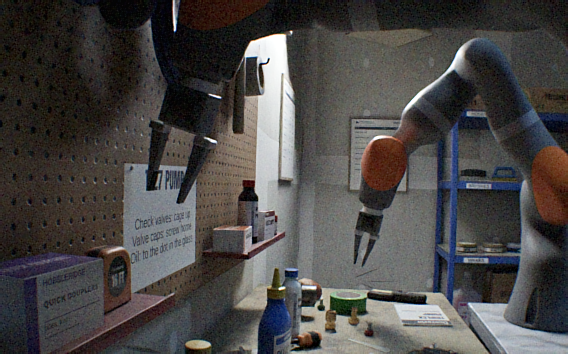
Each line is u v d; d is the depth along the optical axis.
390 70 2.711
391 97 2.707
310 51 2.797
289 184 2.347
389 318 1.236
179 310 0.908
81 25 0.506
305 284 1.444
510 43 2.586
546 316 1.042
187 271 0.890
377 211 1.265
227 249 0.983
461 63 1.134
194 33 0.565
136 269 0.674
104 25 0.558
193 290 0.924
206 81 0.602
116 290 0.490
